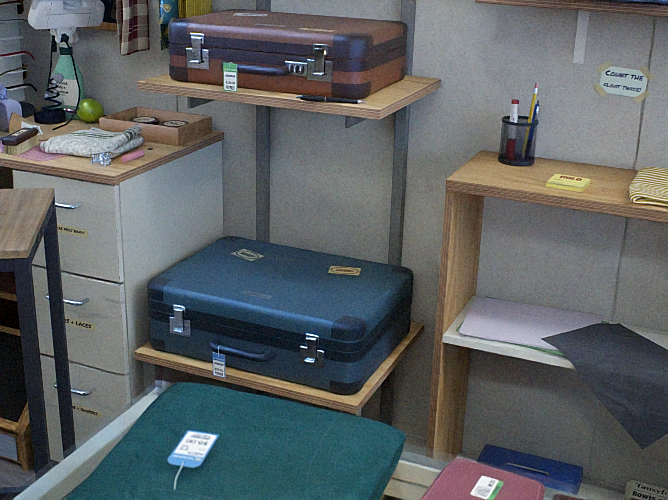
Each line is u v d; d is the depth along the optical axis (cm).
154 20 244.3
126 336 218.9
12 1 245.2
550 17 203.7
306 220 245.0
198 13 223.3
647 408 191.1
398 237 232.4
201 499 82.1
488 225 225.0
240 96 192.0
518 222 221.7
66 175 208.2
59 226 214.7
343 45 183.8
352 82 186.3
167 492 82.4
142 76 251.3
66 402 210.8
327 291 212.1
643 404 191.3
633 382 191.1
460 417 238.0
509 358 234.0
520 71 210.1
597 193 187.1
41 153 217.5
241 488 83.2
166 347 216.7
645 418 191.6
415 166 227.7
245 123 243.1
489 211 223.7
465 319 210.5
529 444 239.4
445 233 197.9
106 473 85.1
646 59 198.5
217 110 245.2
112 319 217.2
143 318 224.1
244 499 81.9
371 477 84.5
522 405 236.7
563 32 203.6
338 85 187.0
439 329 205.7
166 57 246.4
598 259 216.7
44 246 197.2
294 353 202.5
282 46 189.0
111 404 226.2
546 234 219.8
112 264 211.9
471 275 222.4
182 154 227.3
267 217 247.6
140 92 253.2
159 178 220.5
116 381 223.0
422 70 219.3
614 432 228.8
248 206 250.8
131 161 214.4
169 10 222.2
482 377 238.7
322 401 200.7
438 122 221.8
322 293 210.9
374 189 234.2
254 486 83.3
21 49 264.9
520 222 221.5
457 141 221.4
